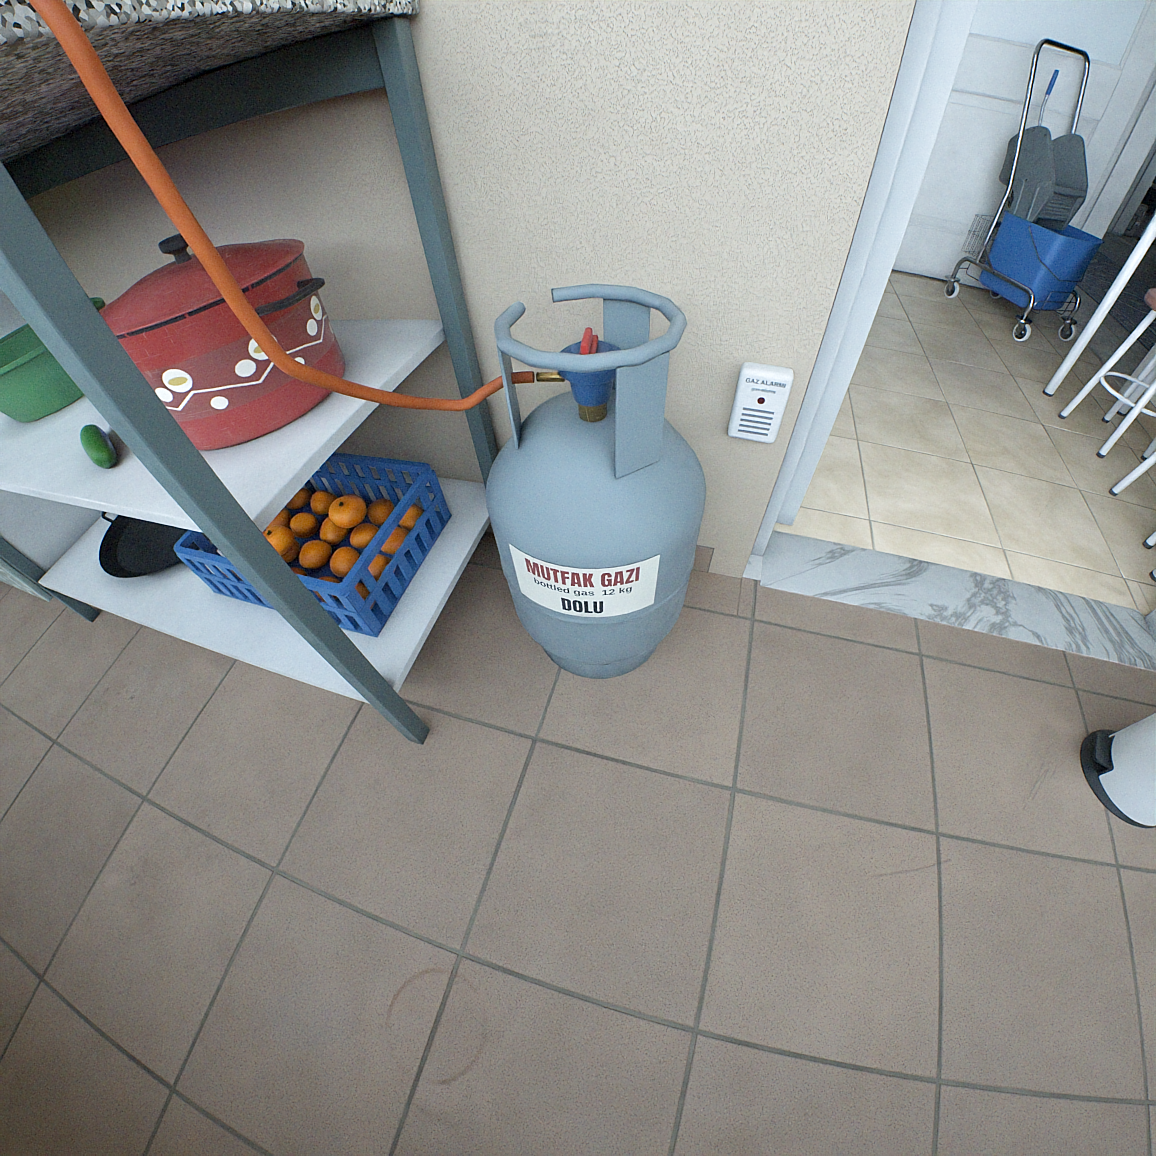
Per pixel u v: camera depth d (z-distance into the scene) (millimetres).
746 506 799
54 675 889
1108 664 782
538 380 501
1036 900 572
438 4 356
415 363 590
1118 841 600
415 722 736
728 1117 471
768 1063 502
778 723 769
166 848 678
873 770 711
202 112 440
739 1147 450
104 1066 488
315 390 506
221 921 616
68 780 746
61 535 874
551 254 553
